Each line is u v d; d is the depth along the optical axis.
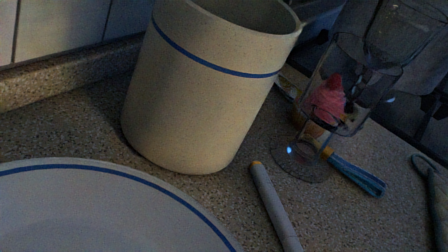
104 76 0.455
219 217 0.370
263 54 0.323
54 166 0.322
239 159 0.441
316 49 0.807
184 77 0.332
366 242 0.417
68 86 0.416
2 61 0.346
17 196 0.296
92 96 0.430
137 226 0.319
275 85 0.599
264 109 0.537
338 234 0.410
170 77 0.337
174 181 0.382
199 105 0.343
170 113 0.352
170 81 0.339
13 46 0.349
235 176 0.419
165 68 0.337
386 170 0.535
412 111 0.751
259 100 0.367
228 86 0.334
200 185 0.391
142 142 0.379
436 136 0.707
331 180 0.474
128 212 0.324
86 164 0.334
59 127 0.380
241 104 0.352
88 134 0.387
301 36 0.761
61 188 0.314
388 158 0.560
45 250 0.280
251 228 0.374
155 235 0.319
